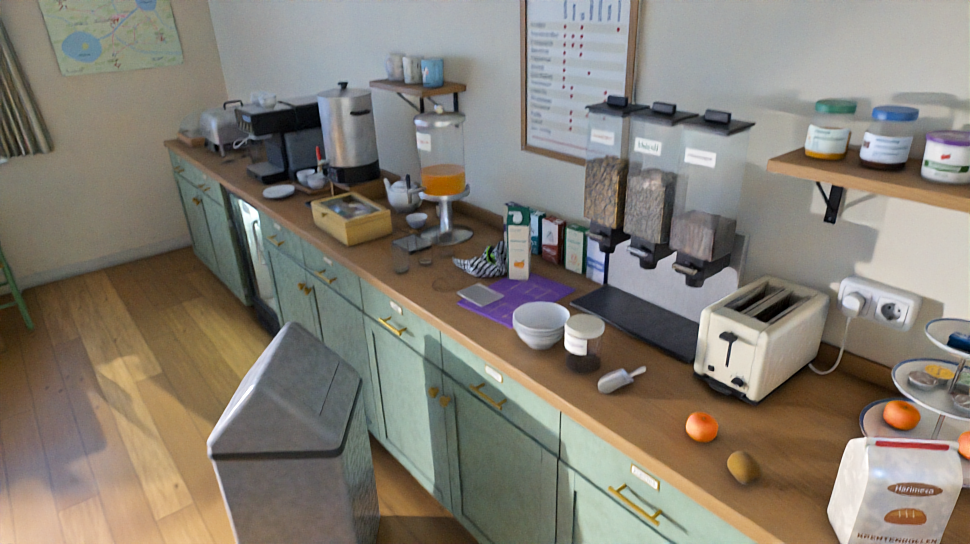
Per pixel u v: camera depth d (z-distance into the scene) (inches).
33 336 139.60
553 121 77.82
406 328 77.84
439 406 76.63
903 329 51.60
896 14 46.67
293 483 68.42
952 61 44.88
